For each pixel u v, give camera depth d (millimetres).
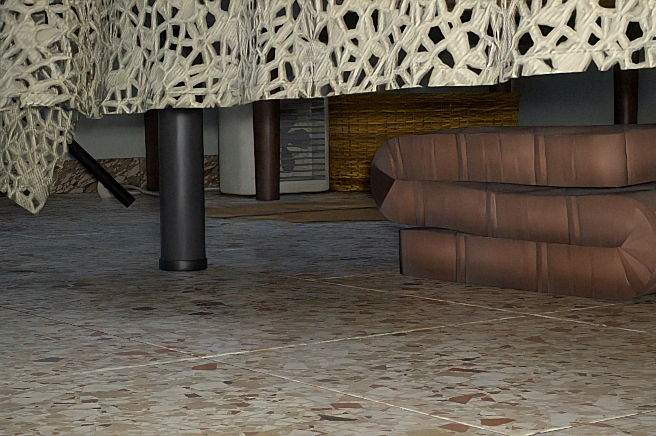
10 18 1437
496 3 1000
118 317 1282
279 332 1188
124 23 1375
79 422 860
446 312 1288
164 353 1094
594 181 1358
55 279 1568
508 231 1453
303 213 2423
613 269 1345
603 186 1352
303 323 1234
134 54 1364
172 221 1626
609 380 969
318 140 2981
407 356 1069
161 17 1383
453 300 1366
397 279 1531
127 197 2574
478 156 1467
